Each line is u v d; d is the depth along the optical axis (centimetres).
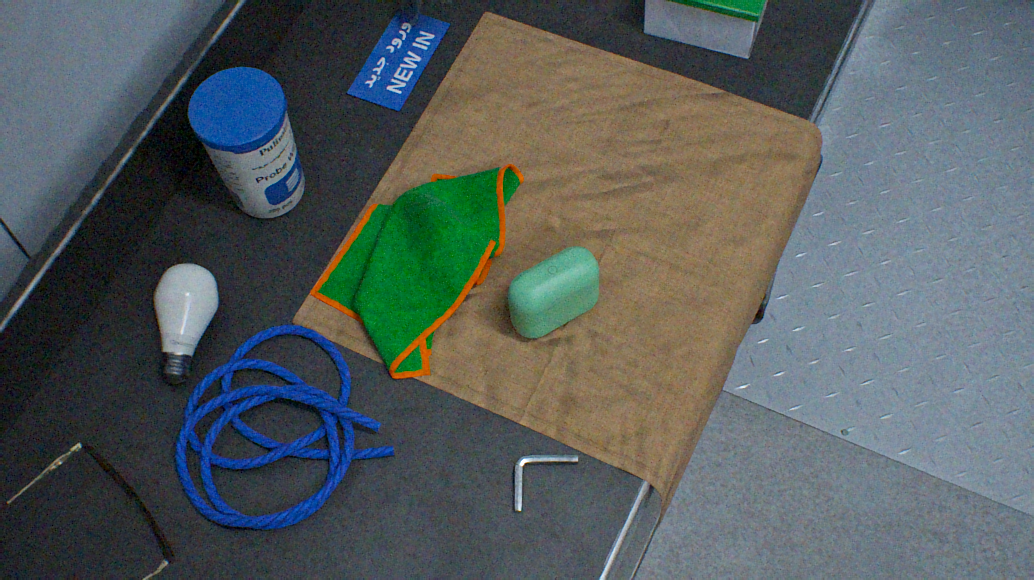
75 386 116.1
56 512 110.5
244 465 110.7
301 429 113.2
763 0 124.7
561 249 120.7
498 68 131.0
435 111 128.8
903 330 214.6
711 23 127.6
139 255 122.3
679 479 118.8
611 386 113.9
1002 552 196.6
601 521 108.2
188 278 114.6
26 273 110.2
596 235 121.2
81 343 118.1
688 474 204.5
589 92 129.1
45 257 110.9
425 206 118.4
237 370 116.2
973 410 207.4
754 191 122.7
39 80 113.9
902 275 219.4
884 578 195.4
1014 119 233.6
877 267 220.4
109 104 124.7
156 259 122.1
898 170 229.4
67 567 108.2
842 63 130.1
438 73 131.1
